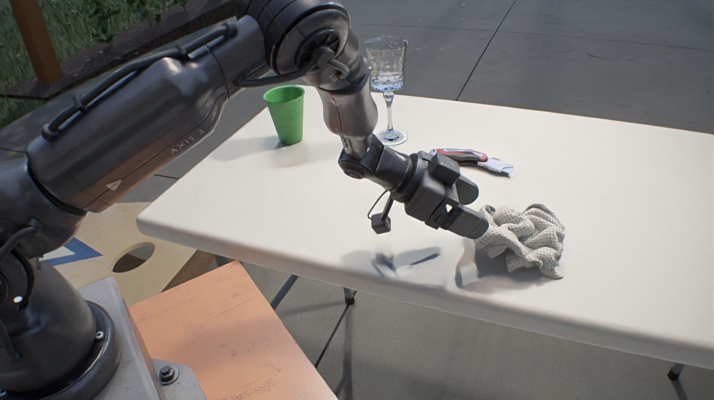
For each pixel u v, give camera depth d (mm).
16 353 366
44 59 3725
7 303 357
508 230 709
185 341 693
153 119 346
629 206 822
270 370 646
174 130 360
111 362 435
